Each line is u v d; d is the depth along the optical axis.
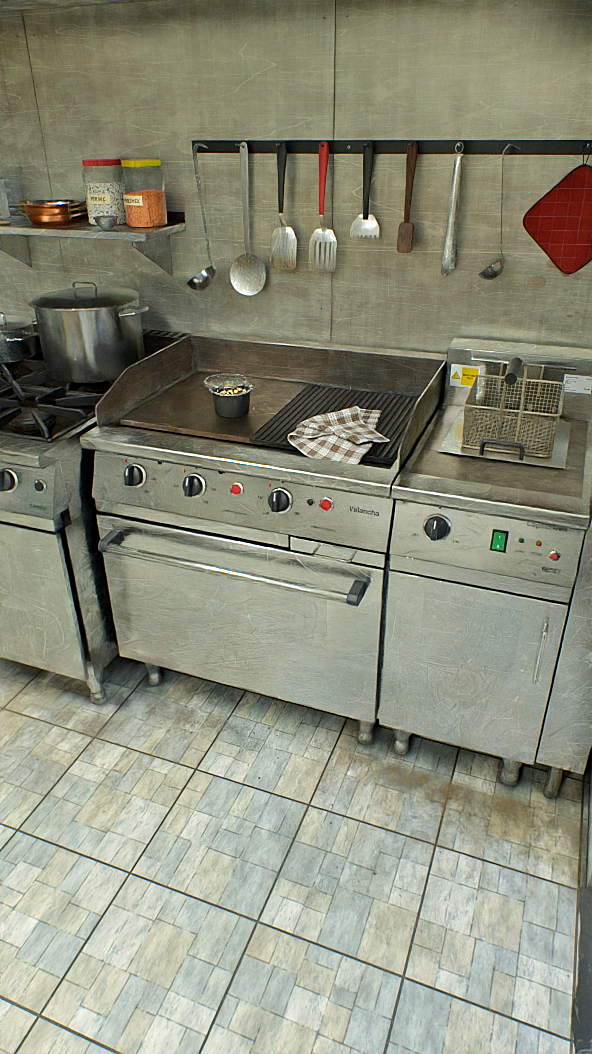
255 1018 1.433
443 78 1.719
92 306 1.983
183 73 1.930
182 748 2.048
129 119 2.043
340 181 1.914
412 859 1.734
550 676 1.626
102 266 2.297
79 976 1.507
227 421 1.889
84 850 1.766
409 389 2.039
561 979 1.490
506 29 1.630
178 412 1.951
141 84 1.985
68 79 2.053
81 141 2.126
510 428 1.802
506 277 1.875
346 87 1.804
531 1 1.590
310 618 1.801
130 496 1.841
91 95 2.050
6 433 1.803
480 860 1.730
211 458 1.675
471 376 1.911
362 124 1.830
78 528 1.887
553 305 1.865
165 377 2.120
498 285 1.891
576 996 1.460
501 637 1.625
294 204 1.986
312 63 1.806
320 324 2.122
